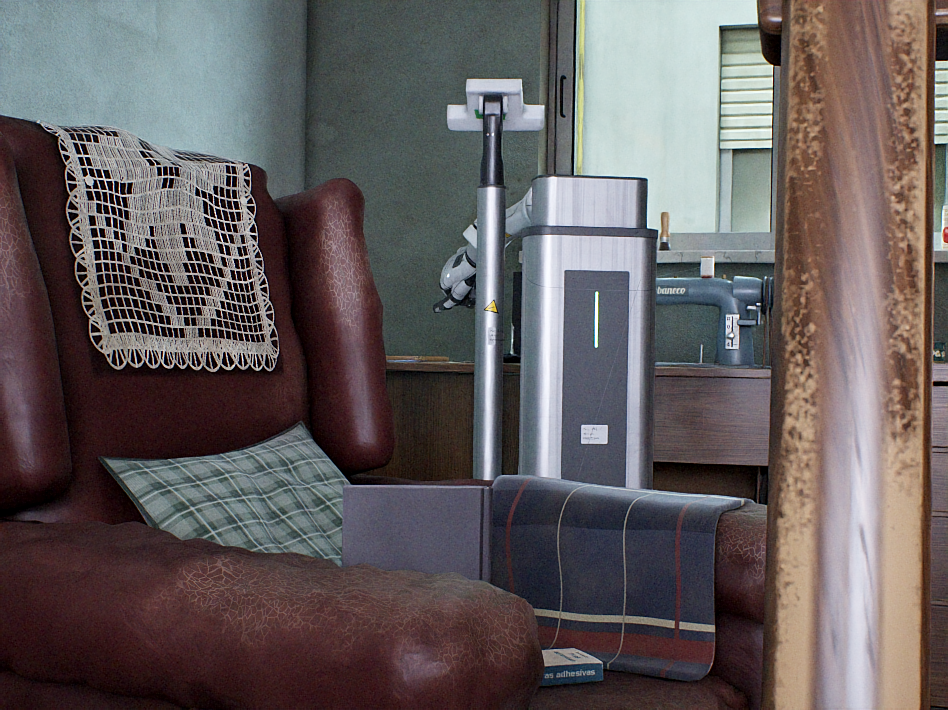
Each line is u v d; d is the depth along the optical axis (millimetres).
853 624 263
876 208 277
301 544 1651
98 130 1756
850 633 263
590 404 2487
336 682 1113
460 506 1450
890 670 261
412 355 3825
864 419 270
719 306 3321
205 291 1814
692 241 3699
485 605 1136
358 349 1955
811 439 272
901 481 267
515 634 1138
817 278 278
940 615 2946
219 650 1178
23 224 1516
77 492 1592
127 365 1670
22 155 1637
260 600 1172
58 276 1627
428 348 3812
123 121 3045
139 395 1676
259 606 1170
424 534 1448
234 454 1734
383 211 3849
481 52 3765
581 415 2485
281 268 1958
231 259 1863
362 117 3866
